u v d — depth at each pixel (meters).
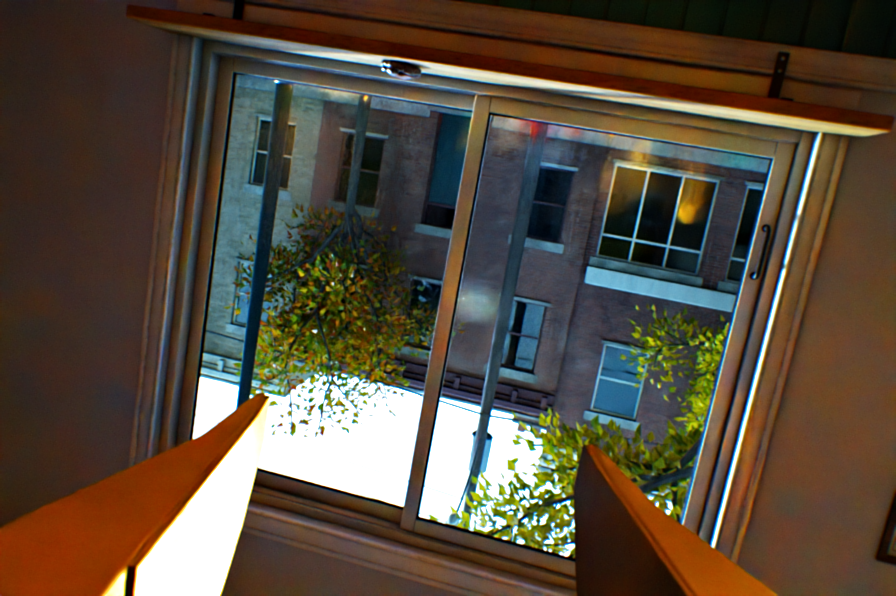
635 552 0.128
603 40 1.759
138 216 2.104
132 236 2.117
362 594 2.116
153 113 2.050
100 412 2.222
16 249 2.207
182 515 0.109
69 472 2.276
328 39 1.712
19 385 2.272
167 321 2.135
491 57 1.640
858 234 1.709
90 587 0.087
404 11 1.851
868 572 1.808
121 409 2.205
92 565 0.091
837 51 1.658
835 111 1.506
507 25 1.802
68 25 2.069
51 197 2.157
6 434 2.308
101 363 2.198
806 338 1.765
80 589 0.086
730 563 0.120
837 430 1.778
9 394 2.284
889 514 1.771
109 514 0.103
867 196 1.695
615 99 1.748
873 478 1.775
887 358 1.732
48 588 0.085
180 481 0.115
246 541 2.174
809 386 1.778
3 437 2.312
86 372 2.213
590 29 1.761
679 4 1.715
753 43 1.689
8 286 2.231
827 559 1.824
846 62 1.654
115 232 2.127
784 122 1.628
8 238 2.208
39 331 2.229
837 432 1.779
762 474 1.830
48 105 2.117
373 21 1.884
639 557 0.127
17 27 2.105
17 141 2.156
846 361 1.753
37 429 2.280
